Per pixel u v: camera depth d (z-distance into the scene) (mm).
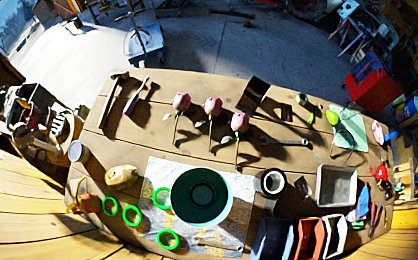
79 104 1131
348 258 242
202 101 570
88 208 350
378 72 859
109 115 554
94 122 542
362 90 1210
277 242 365
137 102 574
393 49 2070
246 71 1736
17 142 270
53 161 542
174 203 355
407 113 1198
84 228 322
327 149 488
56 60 2186
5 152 315
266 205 407
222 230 396
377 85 961
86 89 1703
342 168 430
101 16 2836
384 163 432
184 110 528
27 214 160
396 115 1456
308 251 327
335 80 1752
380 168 389
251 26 2183
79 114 1124
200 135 518
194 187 439
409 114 1189
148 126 532
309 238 356
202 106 526
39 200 277
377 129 495
